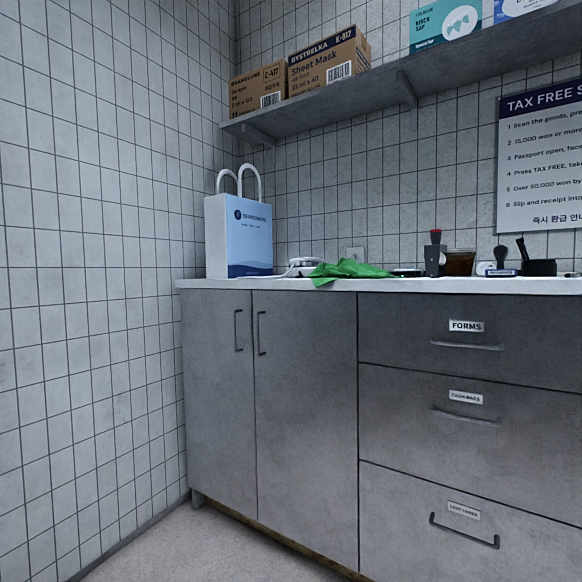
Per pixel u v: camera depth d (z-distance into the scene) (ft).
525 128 3.106
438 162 3.542
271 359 3.241
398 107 3.730
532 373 2.101
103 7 3.316
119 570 3.314
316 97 3.543
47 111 2.923
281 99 3.911
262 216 4.289
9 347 2.725
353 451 2.821
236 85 4.223
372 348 2.670
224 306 3.544
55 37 2.964
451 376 2.363
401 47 3.672
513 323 2.140
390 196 3.841
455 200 3.476
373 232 3.977
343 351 2.812
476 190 3.367
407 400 2.543
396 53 3.705
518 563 2.209
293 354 3.095
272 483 3.335
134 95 3.613
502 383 2.198
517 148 3.149
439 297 2.372
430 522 2.394
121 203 3.510
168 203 4.009
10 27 2.692
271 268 4.467
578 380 1.980
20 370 2.791
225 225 3.759
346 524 2.902
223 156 4.792
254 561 3.389
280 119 4.040
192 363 3.888
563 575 2.080
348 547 2.906
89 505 3.288
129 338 3.615
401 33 3.663
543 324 2.055
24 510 2.832
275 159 4.682
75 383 3.158
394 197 3.817
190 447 4.006
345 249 4.189
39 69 2.866
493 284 2.130
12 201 2.724
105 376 3.400
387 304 2.581
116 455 3.514
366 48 3.587
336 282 2.735
